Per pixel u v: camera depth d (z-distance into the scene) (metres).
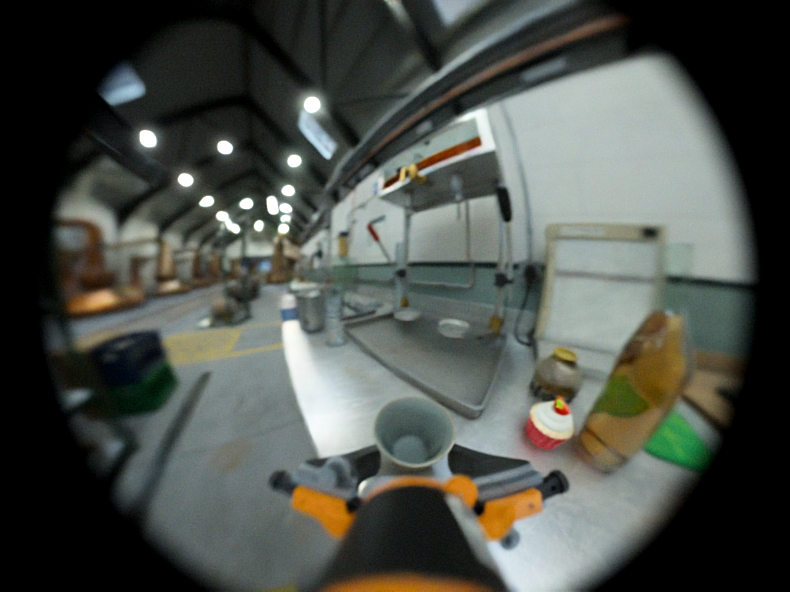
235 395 0.685
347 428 0.159
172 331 1.034
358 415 0.186
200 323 1.540
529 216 0.410
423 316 0.691
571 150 0.233
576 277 0.262
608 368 0.138
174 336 0.953
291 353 0.335
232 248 16.344
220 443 0.311
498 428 0.142
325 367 0.305
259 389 0.851
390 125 1.052
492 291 0.574
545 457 0.075
